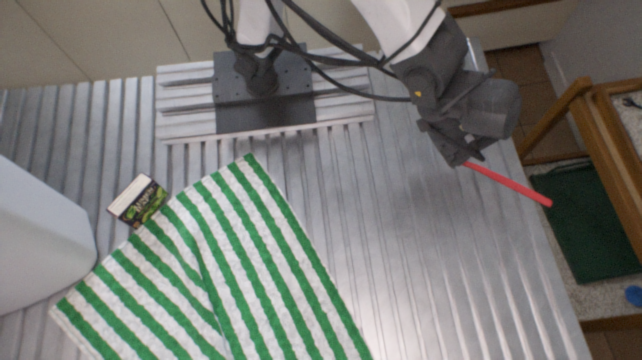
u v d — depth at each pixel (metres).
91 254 0.704
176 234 0.729
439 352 0.652
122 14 1.350
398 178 0.770
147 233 0.737
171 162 0.809
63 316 0.686
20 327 0.691
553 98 1.800
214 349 0.643
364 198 0.756
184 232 0.717
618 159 0.957
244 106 0.786
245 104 0.788
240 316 0.677
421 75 0.463
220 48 1.535
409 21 0.434
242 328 0.670
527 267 0.700
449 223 0.746
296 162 0.789
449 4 1.511
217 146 0.809
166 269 0.711
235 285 0.697
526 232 0.736
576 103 1.026
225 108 0.785
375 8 0.441
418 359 0.649
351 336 0.660
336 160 0.799
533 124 1.754
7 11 1.295
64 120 0.837
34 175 0.791
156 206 0.751
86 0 1.290
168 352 0.659
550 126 1.158
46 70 1.530
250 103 0.788
